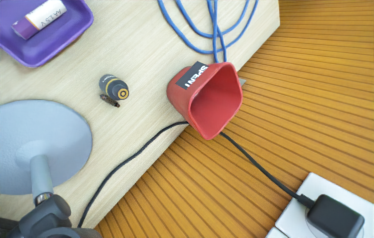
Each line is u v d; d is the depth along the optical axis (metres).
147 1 0.245
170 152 0.380
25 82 0.200
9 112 0.191
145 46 0.266
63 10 0.185
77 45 0.216
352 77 0.309
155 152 0.354
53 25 0.194
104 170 0.300
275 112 0.331
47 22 0.181
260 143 0.309
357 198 0.211
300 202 0.218
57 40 0.197
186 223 0.283
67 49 0.212
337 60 0.340
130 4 0.234
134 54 0.261
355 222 0.183
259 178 0.277
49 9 0.177
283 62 0.394
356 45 0.342
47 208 0.141
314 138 0.277
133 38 0.252
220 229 0.259
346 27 0.377
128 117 0.291
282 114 0.323
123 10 0.232
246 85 0.400
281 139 0.298
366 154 0.239
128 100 0.281
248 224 0.248
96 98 0.251
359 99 0.283
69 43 0.211
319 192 0.229
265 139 0.309
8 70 0.189
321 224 0.193
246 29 0.382
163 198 0.325
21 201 0.242
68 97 0.230
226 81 0.301
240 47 0.392
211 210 0.279
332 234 0.186
